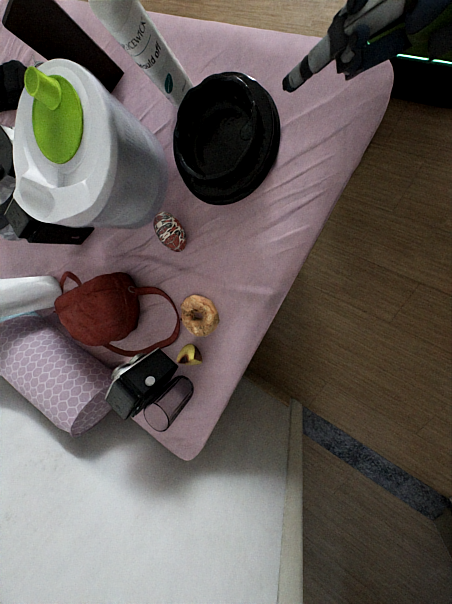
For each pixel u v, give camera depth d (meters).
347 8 0.159
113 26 0.225
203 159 0.349
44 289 0.532
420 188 0.674
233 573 0.422
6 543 0.351
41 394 0.450
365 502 0.942
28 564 0.342
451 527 0.775
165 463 0.546
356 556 1.010
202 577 0.401
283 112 0.300
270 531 0.506
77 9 0.400
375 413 0.855
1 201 0.517
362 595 1.038
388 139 0.681
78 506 0.420
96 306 0.398
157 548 0.412
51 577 0.340
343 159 0.288
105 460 0.503
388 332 0.784
